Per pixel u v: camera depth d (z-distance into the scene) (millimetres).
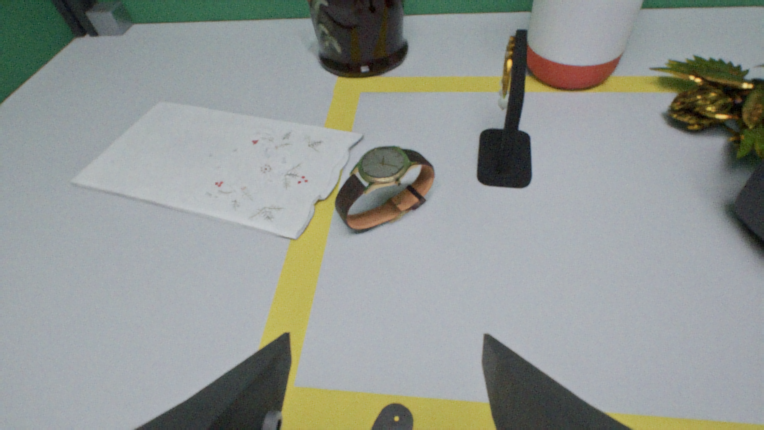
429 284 315
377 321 299
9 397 285
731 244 316
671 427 242
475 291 308
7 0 537
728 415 243
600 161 382
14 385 291
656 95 436
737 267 303
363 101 471
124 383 285
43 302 333
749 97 366
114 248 363
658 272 306
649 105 427
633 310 289
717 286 295
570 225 339
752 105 358
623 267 311
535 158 391
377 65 491
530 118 429
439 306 303
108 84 542
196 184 396
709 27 512
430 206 364
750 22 512
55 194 414
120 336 308
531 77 474
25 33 562
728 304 286
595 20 384
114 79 549
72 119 497
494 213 353
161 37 615
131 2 627
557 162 386
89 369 294
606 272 309
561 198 358
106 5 618
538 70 449
